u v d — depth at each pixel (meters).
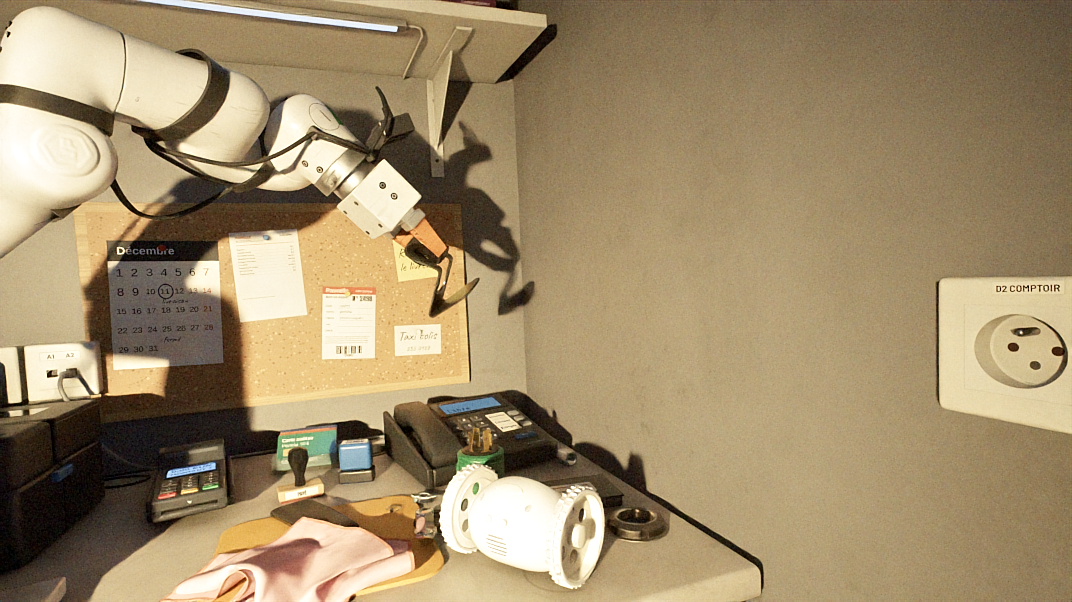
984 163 0.353
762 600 0.553
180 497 0.663
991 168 0.349
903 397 0.408
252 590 0.484
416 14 0.785
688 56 0.607
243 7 0.728
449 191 1.065
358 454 0.787
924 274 0.389
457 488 0.556
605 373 0.824
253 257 0.937
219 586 0.509
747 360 0.552
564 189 0.915
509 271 1.114
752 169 0.530
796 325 0.493
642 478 0.746
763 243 0.523
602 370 0.832
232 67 0.928
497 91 1.090
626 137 0.732
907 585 0.416
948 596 0.390
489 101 1.085
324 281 0.979
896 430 0.414
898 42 0.397
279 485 0.794
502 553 0.514
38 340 0.852
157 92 0.522
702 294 0.610
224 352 0.928
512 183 1.109
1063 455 0.327
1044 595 0.342
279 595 0.492
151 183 0.894
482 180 1.087
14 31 0.464
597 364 0.846
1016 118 0.337
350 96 0.995
